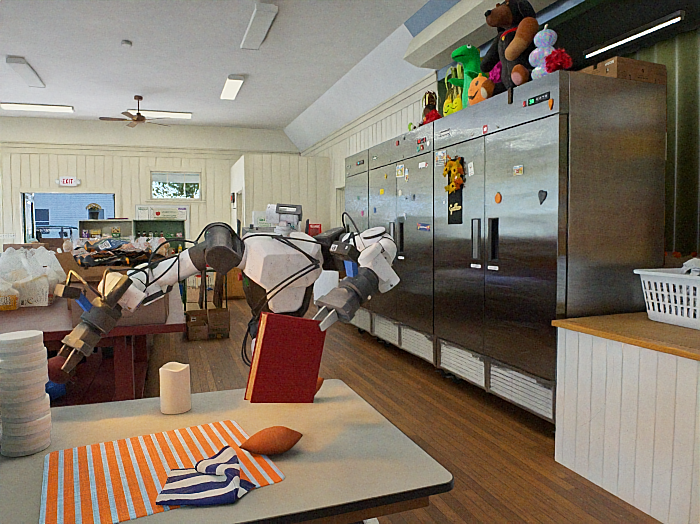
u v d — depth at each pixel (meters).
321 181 10.045
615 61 3.434
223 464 0.997
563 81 2.697
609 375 2.328
